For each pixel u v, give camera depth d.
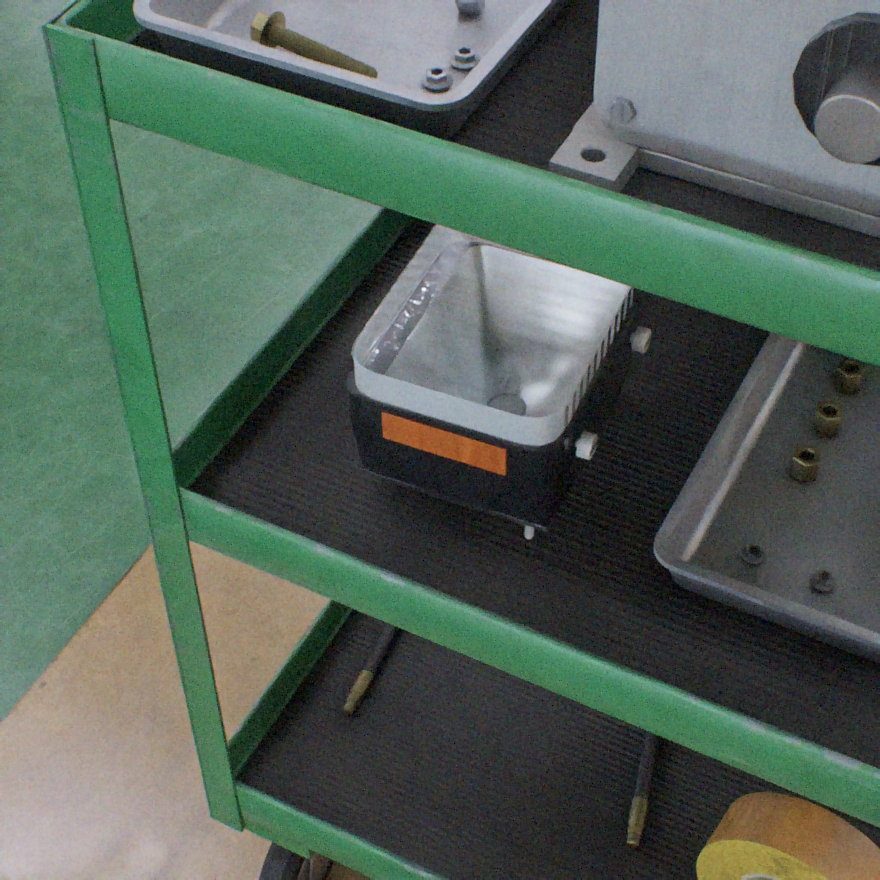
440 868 1.238
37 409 1.823
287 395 1.119
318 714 1.335
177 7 0.822
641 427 1.095
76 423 1.807
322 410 1.109
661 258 0.705
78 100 0.814
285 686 1.337
